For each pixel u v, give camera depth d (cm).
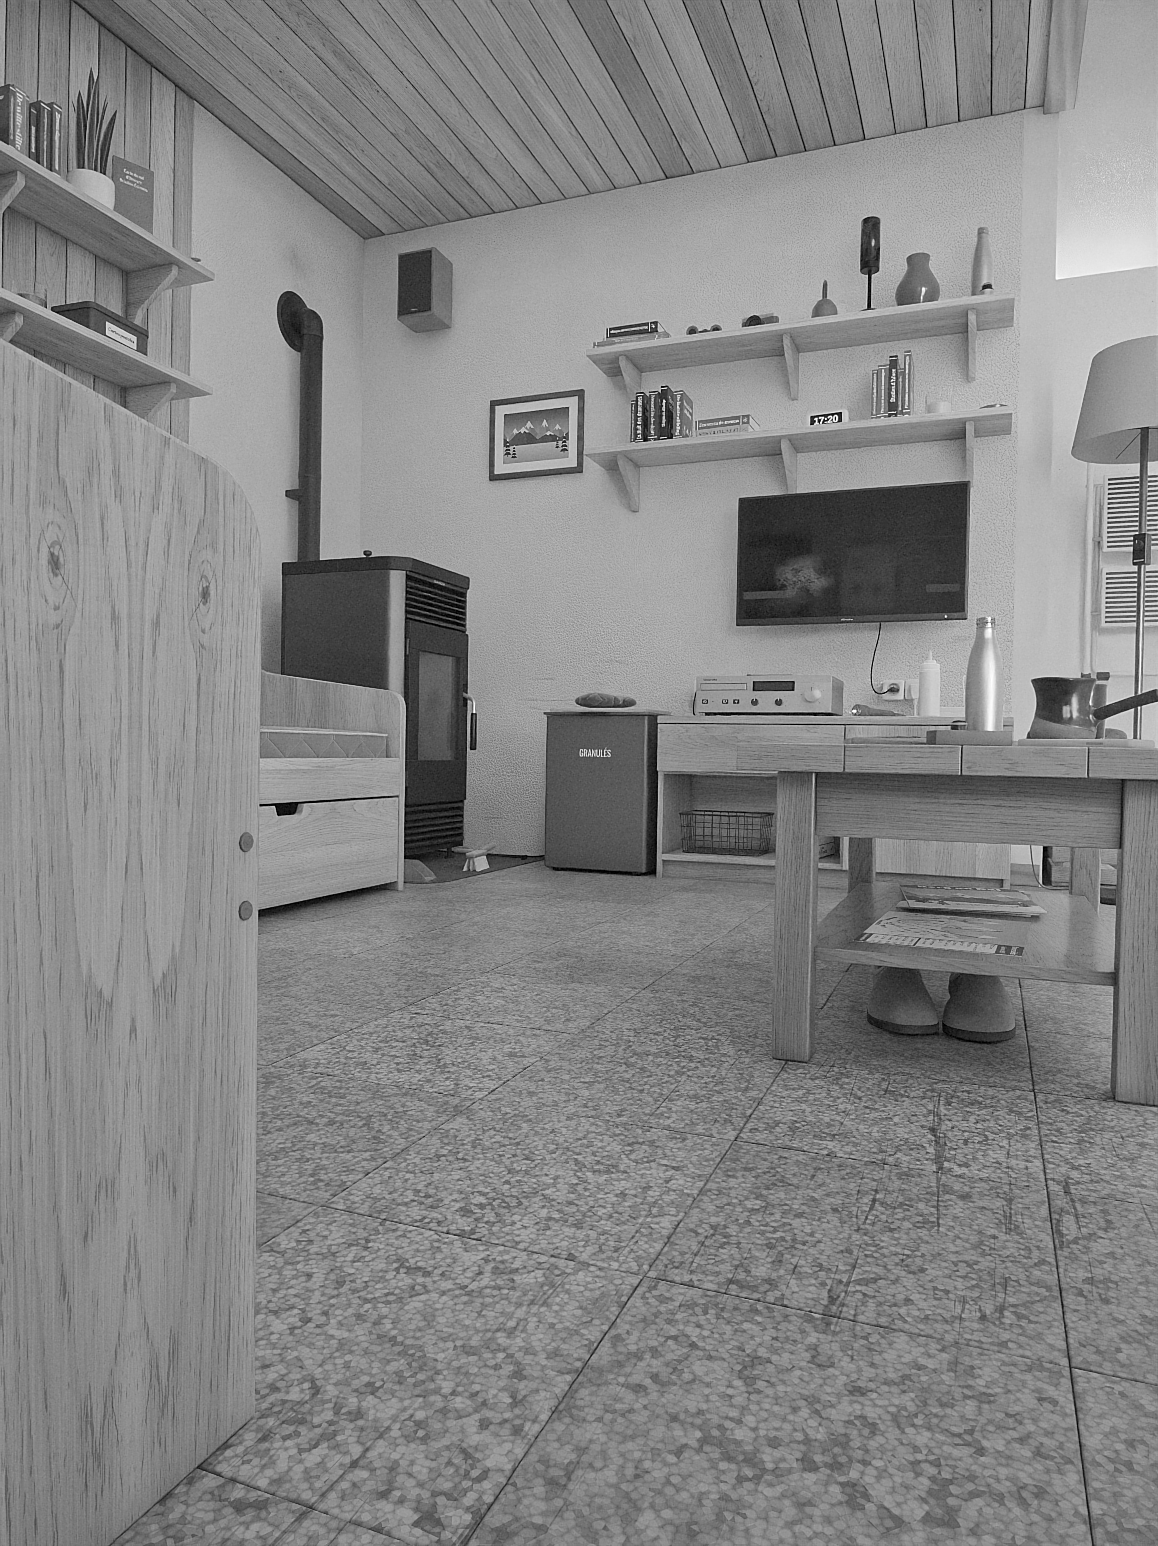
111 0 278.0
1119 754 115.5
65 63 276.3
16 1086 45.4
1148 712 339.0
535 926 233.7
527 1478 56.5
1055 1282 78.6
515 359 385.0
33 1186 46.3
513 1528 52.8
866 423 316.4
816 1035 147.0
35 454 45.5
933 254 329.3
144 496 51.5
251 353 348.9
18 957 45.3
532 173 359.9
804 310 344.8
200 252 325.3
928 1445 59.7
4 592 44.3
